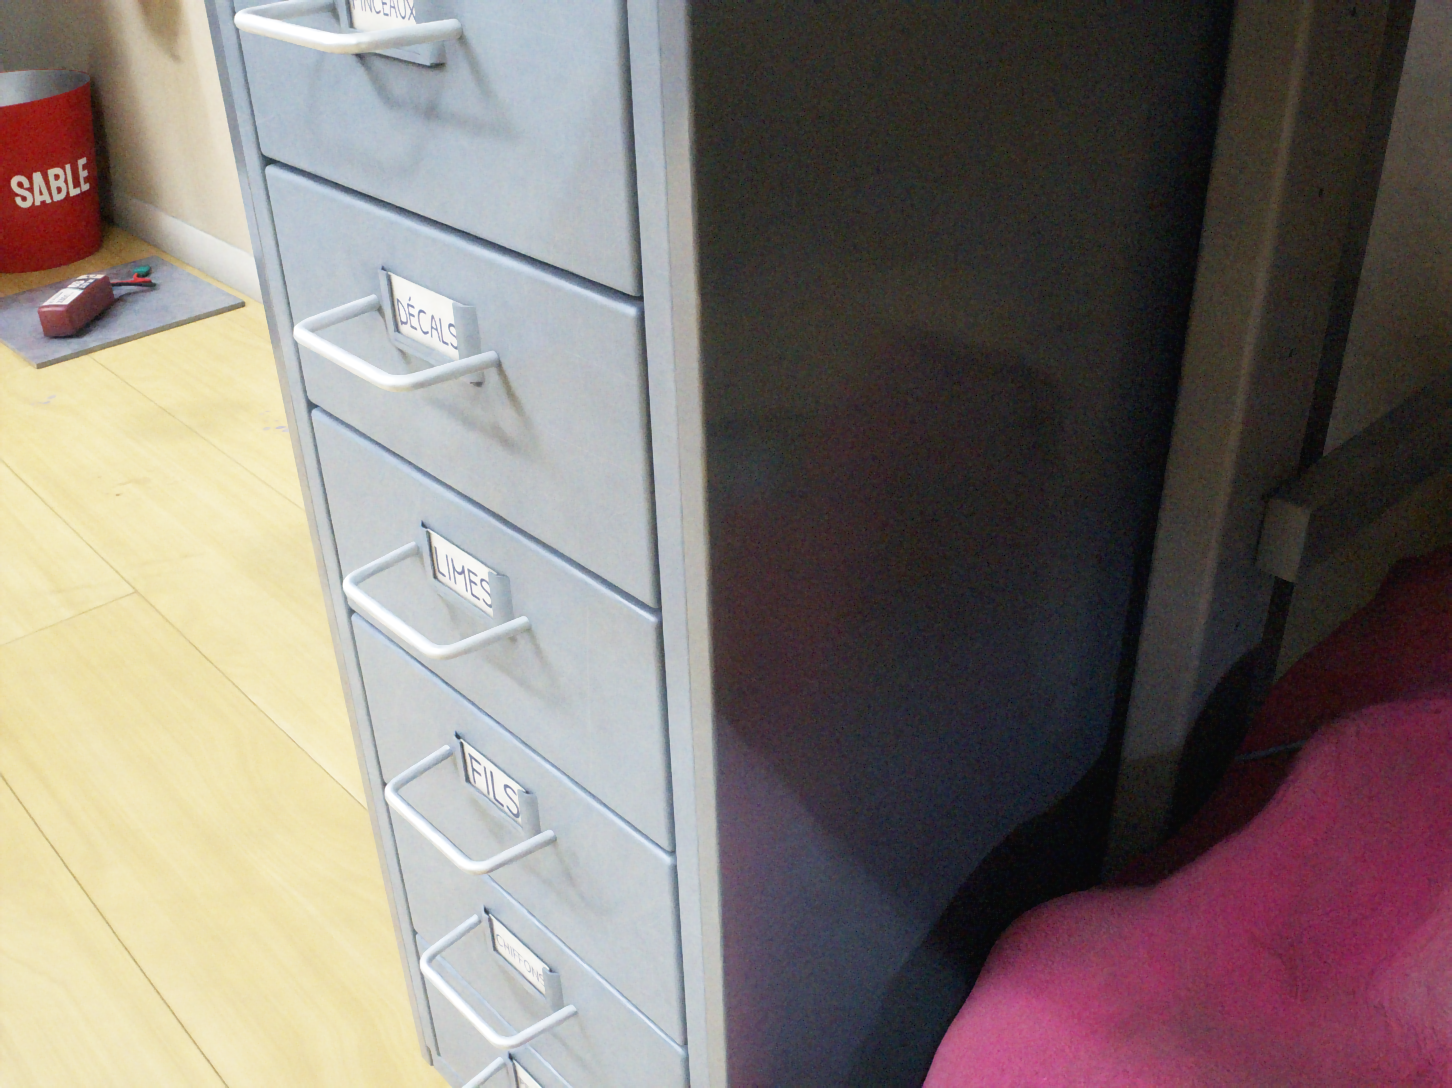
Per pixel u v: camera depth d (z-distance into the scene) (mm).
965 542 500
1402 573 580
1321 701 569
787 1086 561
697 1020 525
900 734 519
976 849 600
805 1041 557
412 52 416
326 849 1001
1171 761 616
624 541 435
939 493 477
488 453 480
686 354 376
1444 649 540
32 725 1133
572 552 462
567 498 451
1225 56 503
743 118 351
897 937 579
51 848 1006
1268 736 591
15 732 1126
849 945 552
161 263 2104
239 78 517
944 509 483
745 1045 525
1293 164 480
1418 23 713
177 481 1502
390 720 648
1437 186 737
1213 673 603
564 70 369
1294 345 536
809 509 430
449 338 467
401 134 444
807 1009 548
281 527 1409
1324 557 589
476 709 573
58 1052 846
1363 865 500
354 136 468
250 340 1846
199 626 1256
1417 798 499
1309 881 503
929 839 566
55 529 1417
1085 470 543
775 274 380
